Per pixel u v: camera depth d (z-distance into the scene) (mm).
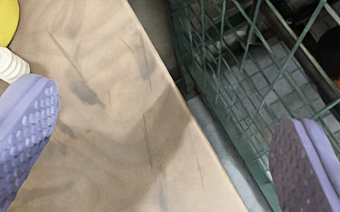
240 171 944
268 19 524
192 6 701
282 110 896
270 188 640
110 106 223
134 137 214
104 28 241
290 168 103
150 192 202
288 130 108
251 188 926
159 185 203
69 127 223
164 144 210
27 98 96
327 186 83
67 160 216
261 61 945
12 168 89
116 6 245
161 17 680
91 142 217
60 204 208
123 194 204
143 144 212
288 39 504
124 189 205
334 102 221
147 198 202
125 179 207
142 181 205
